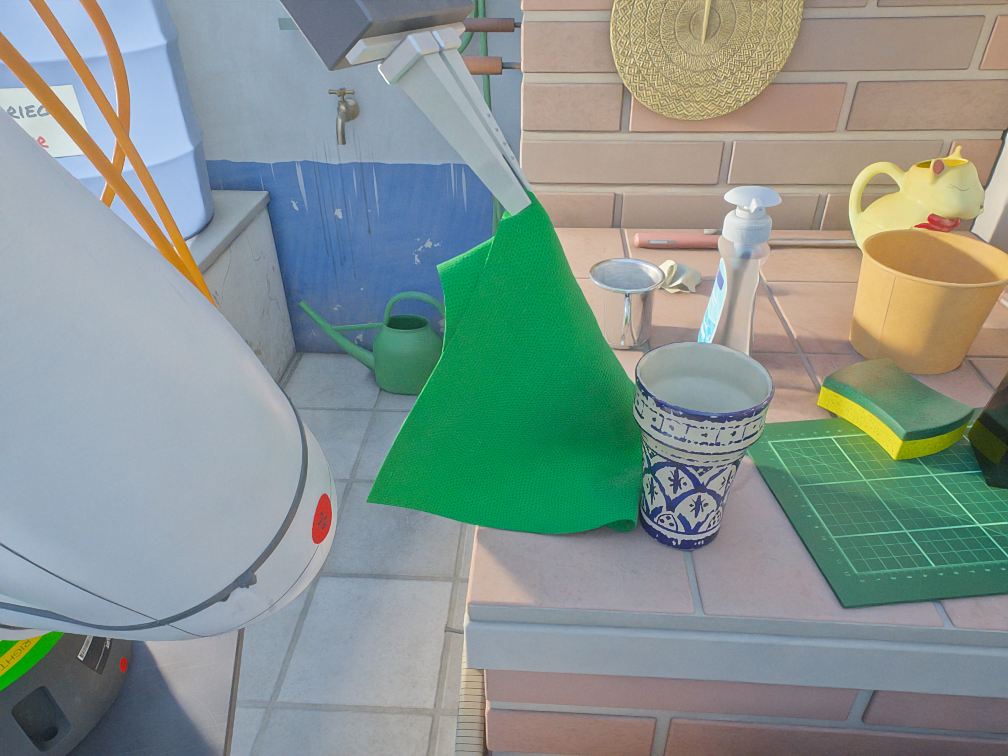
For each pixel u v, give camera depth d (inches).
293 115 75.51
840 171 34.71
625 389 19.86
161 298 8.74
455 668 54.11
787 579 17.86
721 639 17.24
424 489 18.97
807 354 26.60
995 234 34.12
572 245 34.86
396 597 59.59
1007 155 33.47
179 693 18.54
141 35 58.85
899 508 19.70
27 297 6.91
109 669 18.33
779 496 20.11
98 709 17.89
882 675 17.57
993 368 25.59
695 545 18.50
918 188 30.48
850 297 30.12
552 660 18.05
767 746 20.28
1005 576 17.77
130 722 17.93
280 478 11.46
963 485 20.44
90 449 8.01
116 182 10.16
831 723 19.68
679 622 17.21
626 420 20.38
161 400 8.61
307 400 82.92
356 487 70.66
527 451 20.02
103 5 55.79
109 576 9.48
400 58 15.31
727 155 34.72
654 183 35.52
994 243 34.18
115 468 8.36
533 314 17.53
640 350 26.94
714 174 35.10
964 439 22.13
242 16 70.63
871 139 33.96
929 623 16.82
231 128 76.65
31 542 8.38
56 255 7.18
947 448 21.79
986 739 19.53
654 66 32.10
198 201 68.45
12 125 7.16
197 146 67.00
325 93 74.09
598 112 33.81
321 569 62.14
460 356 17.32
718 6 30.70
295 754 48.94
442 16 16.26
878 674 17.55
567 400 19.14
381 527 66.17
